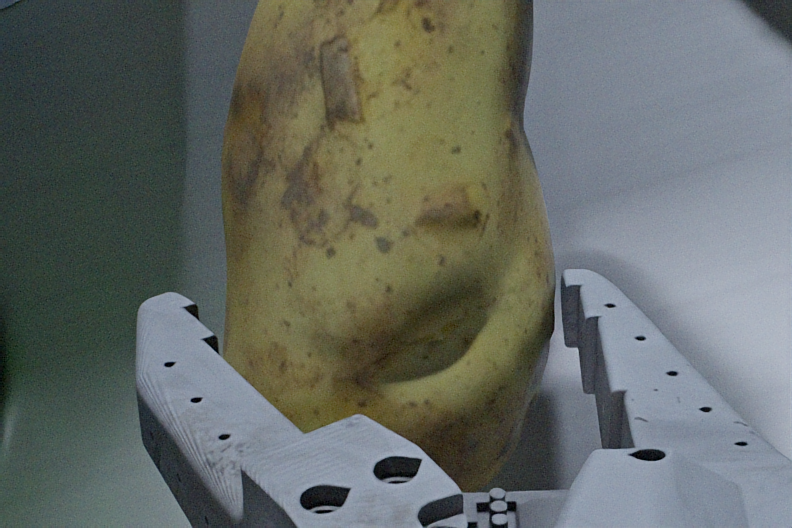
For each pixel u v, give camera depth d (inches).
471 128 11.47
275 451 10.31
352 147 11.40
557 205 13.70
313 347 11.78
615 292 12.50
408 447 10.19
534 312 12.11
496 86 11.56
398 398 11.79
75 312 13.86
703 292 13.72
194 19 13.66
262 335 12.02
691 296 13.73
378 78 11.33
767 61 13.57
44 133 13.76
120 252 13.82
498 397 12.05
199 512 11.20
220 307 13.83
